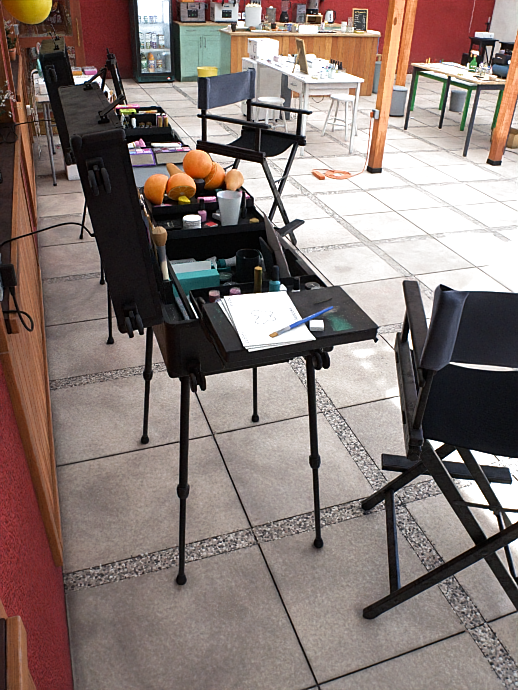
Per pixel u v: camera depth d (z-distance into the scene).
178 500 2.099
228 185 1.923
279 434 2.414
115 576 1.826
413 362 1.620
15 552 1.018
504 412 1.518
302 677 1.578
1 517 0.943
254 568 1.870
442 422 1.425
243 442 2.366
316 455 1.756
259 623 1.710
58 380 2.672
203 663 1.602
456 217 4.638
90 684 1.539
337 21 10.404
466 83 6.989
